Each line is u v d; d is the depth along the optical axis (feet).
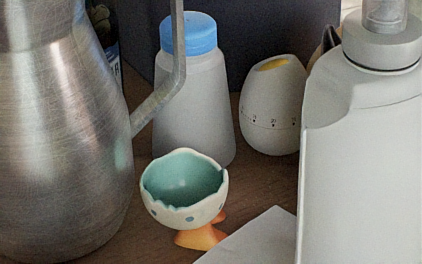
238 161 2.123
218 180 1.868
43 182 1.674
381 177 1.168
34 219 1.722
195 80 1.947
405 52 1.097
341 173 1.159
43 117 1.630
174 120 2.004
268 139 2.061
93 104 1.691
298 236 1.242
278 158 2.129
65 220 1.741
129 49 2.458
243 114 2.077
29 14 1.539
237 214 1.965
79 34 1.652
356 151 1.138
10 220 1.727
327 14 2.342
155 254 1.864
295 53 2.323
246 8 2.222
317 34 2.350
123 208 1.856
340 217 1.202
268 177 2.070
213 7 2.228
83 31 1.666
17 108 1.614
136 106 2.328
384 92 1.102
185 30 1.913
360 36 1.105
